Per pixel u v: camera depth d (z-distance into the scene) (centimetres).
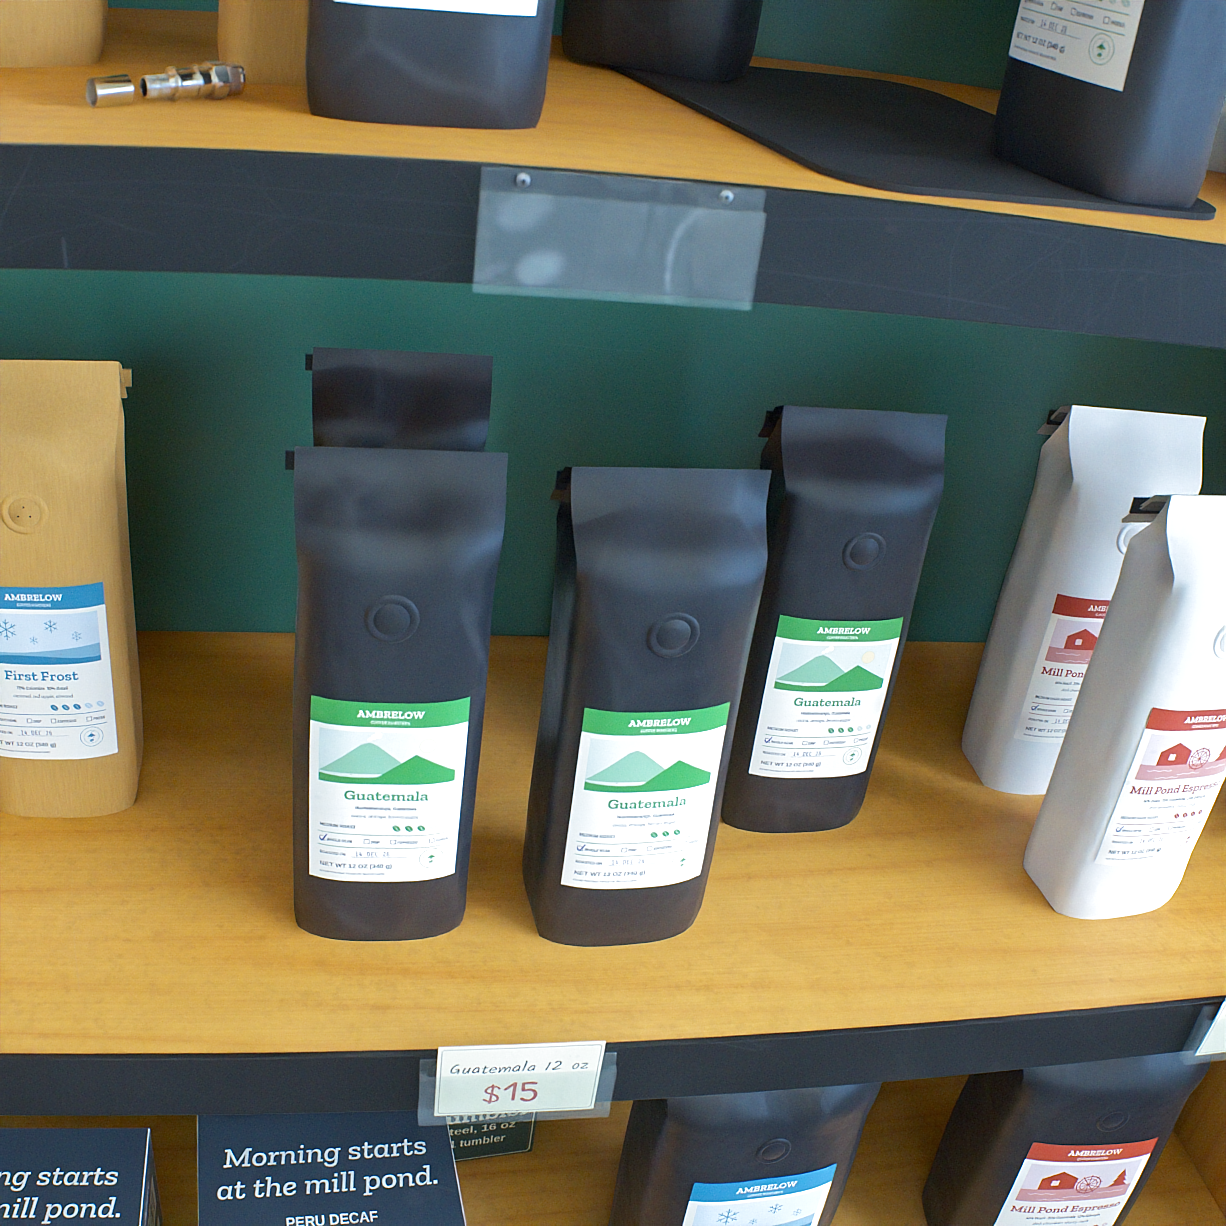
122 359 73.4
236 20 46.0
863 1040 61.1
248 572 81.6
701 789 60.6
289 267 38.9
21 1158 78.5
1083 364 83.8
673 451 82.3
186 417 75.8
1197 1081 82.1
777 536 64.4
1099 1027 64.0
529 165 38.9
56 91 43.7
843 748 70.5
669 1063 59.6
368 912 61.3
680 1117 75.6
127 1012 56.6
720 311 78.1
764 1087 61.7
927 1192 94.2
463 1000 60.0
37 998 56.5
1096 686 65.9
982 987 64.4
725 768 61.4
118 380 58.6
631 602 54.6
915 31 71.2
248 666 80.3
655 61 57.5
